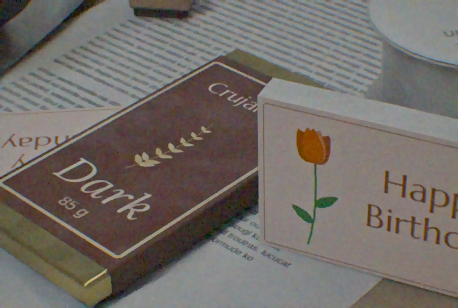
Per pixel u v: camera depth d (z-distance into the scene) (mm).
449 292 384
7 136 468
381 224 382
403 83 445
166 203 410
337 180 381
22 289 394
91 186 419
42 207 410
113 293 387
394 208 377
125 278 388
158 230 398
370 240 388
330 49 517
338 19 539
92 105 486
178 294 391
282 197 395
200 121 451
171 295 390
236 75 477
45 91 496
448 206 367
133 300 389
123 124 451
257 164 427
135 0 539
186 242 405
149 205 409
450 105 435
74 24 543
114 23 542
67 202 412
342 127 370
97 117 477
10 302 389
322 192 386
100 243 393
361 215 384
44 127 472
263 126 383
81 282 379
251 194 423
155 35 532
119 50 522
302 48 519
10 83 502
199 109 458
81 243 394
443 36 435
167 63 511
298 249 403
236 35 530
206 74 479
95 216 405
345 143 372
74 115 479
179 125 449
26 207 410
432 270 383
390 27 441
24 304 388
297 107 373
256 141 439
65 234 398
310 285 392
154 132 446
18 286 396
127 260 387
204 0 558
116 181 421
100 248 391
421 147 361
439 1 457
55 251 391
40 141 464
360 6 549
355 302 385
